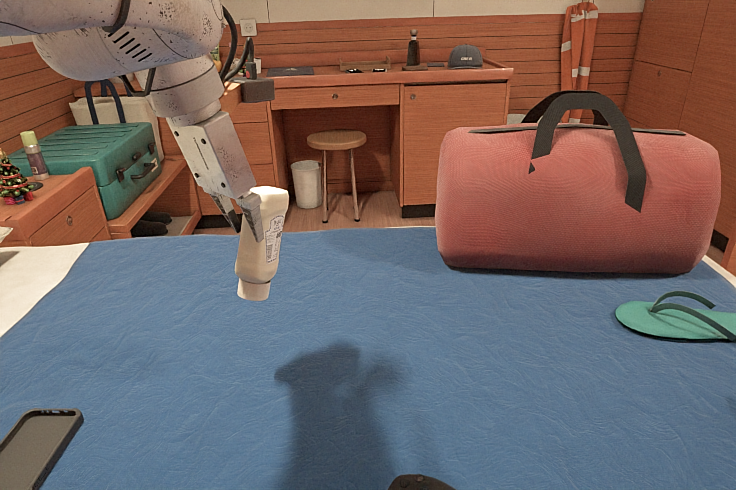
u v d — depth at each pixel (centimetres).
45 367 73.8
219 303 88.4
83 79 38.6
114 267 101.5
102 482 55.7
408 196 257.6
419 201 259.3
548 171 85.0
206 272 98.6
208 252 106.3
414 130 241.7
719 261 217.0
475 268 96.9
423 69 238.5
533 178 85.2
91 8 26.8
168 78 44.9
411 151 246.5
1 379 71.5
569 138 88.1
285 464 57.4
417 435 60.7
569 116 285.0
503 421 62.2
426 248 105.0
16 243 121.6
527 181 85.6
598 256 88.4
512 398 65.7
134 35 35.2
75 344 78.8
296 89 229.5
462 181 88.6
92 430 62.6
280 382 69.8
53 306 88.8
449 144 92.6
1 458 58.3
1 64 175.0
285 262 101.3
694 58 229.4
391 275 95.4
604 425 61.0
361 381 69.5
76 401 67.3
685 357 71.6
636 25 269.8
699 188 83.3
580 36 264.9
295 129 283.8
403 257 101.8
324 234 112.5
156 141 225.1
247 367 72.8
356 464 57.1
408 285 92.0
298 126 283.1
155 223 234.4
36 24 25.7
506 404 64.8
